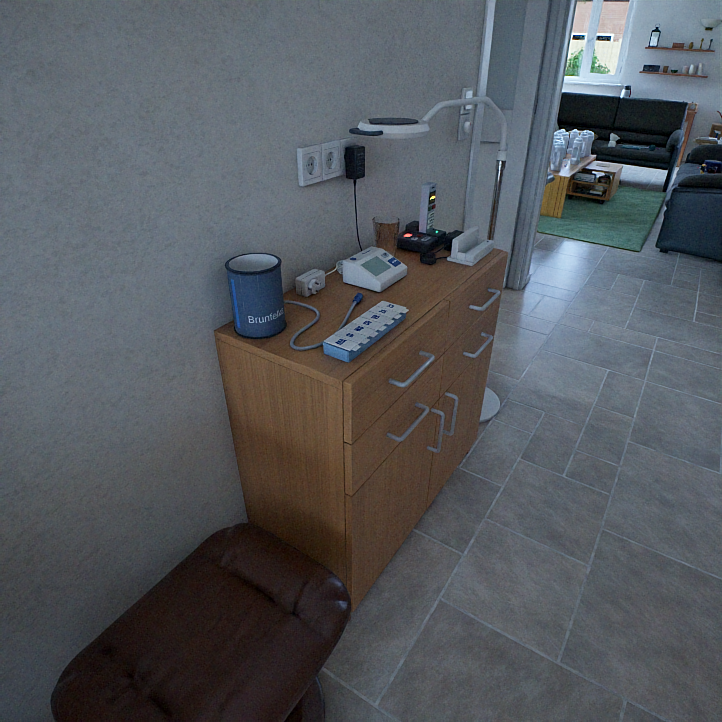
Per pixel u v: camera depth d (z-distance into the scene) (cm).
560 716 107.4
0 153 59.0
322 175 111.9
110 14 64.4
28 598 81.1
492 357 238.6
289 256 112.7
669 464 176.2
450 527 153.4
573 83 743.4
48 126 62.7
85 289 74.3
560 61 238.2
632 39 683.6
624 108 569.6
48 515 80.2
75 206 69.1
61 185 66.6
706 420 197.6
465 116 165.5
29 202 63.7
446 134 159.6
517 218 286.9
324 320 103.5
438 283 120.1
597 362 235.1
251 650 83.3
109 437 86.2
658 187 558.2
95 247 73.6
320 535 112.9
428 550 146.2
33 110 60.5
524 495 164.4
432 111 120.9
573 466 175.9
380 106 124.2
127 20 66.6
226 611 89.7
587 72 740.5
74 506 84.1
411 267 128.8
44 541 80.9
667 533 150.3
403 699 111.2
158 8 69.6
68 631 90.5
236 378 102.9
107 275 76.7
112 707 74.2
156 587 95.2
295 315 105.4
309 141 106.3
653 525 153.0
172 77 75.2
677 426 194.5
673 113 544.0
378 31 114.0
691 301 294.8
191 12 74.1
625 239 389.2
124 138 72.0
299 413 95.9
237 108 87.6
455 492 165.7
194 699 76.7
